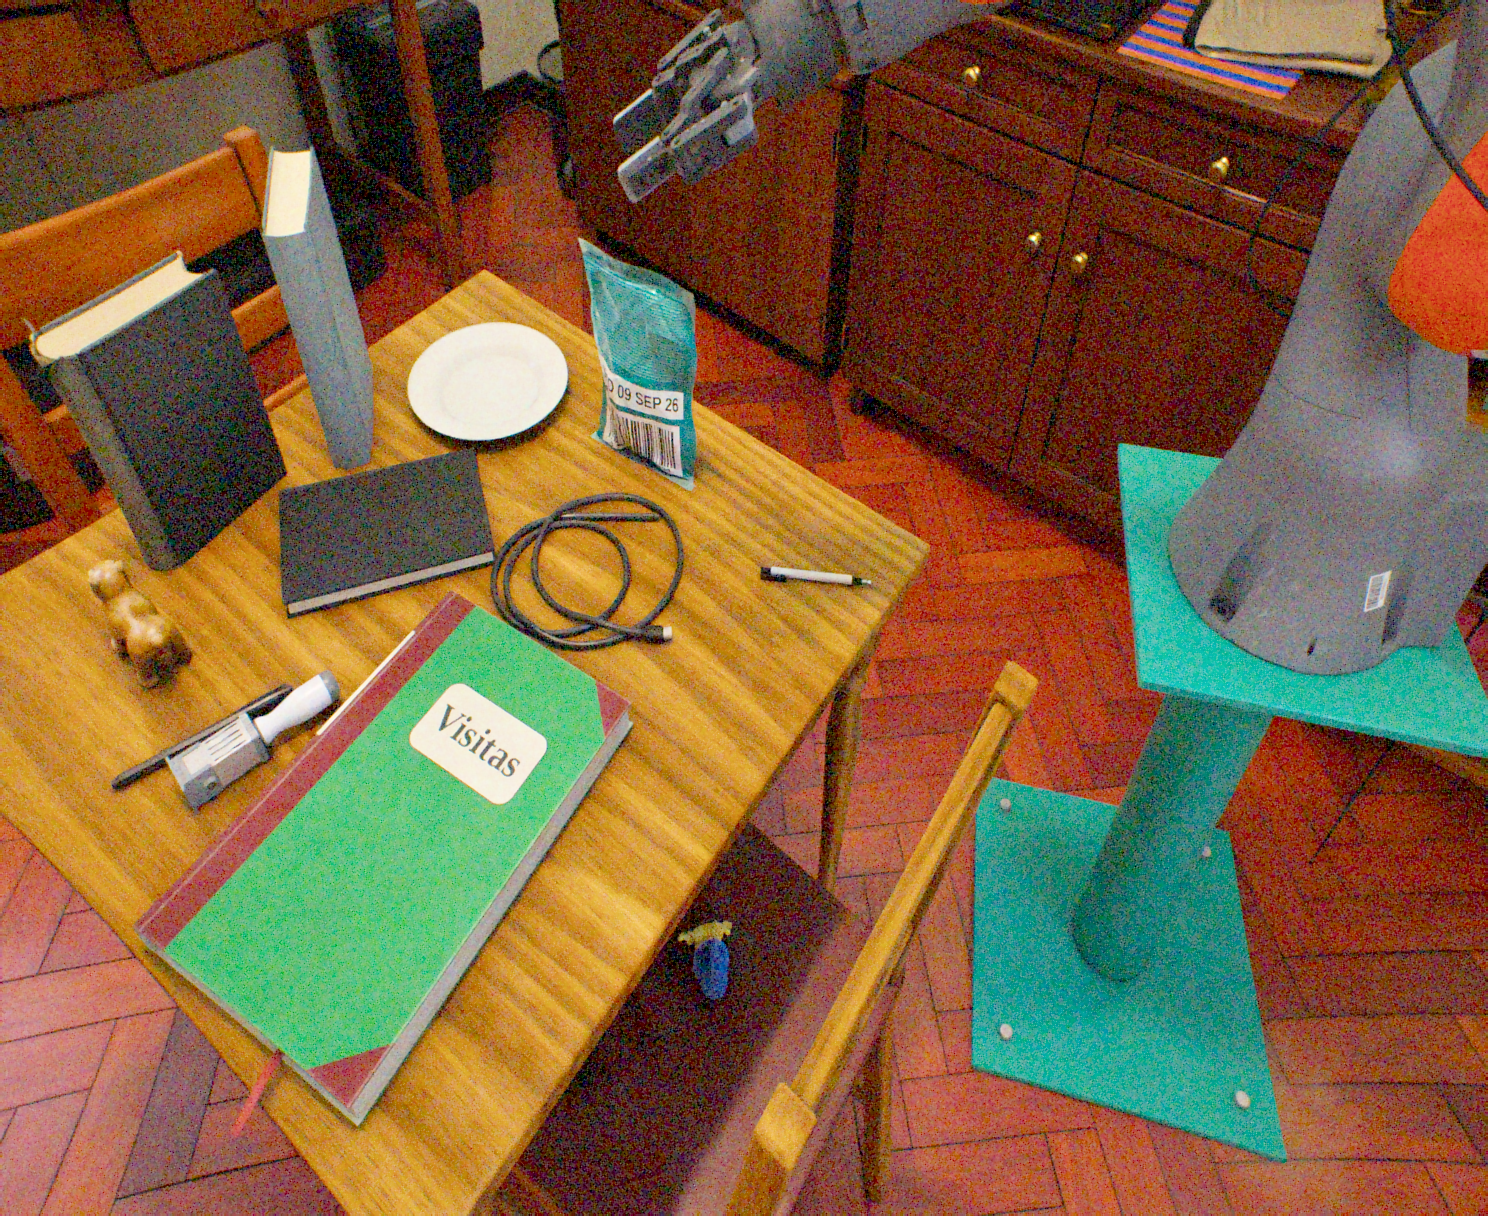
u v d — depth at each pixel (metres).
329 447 1.081
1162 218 1.687
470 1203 0.673
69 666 0.929
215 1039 0.734
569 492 1.085
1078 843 1.705
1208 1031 1.525
